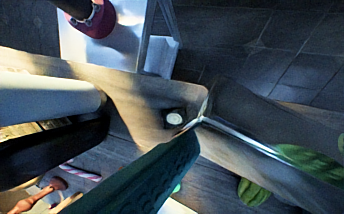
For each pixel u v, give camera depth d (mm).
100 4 280
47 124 192
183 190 209
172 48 684
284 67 684
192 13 725
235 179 173
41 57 203
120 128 204
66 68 196
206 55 775
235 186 177
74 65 189
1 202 1217
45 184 366
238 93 58
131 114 187
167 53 700
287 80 699
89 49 376
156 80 159
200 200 206
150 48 623
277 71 699
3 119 88
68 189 333
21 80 97
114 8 314
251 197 136
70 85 134
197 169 186
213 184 187
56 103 116
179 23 760
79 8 265
